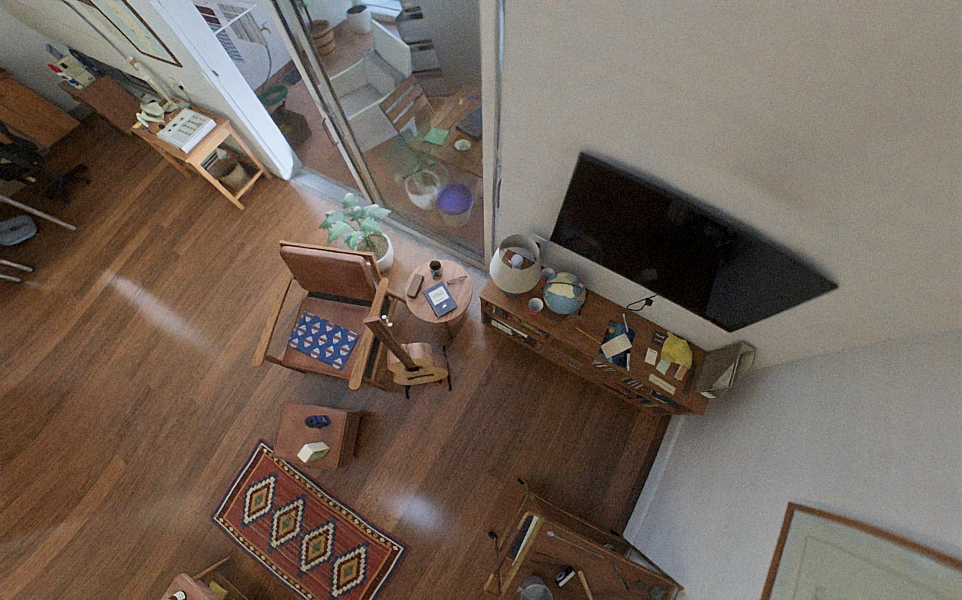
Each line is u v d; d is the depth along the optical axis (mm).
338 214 2206
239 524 1990
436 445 2197
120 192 3120
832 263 846
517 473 2124
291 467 2139
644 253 1246
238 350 2449
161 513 1997
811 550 833
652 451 2145
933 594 614
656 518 1751
